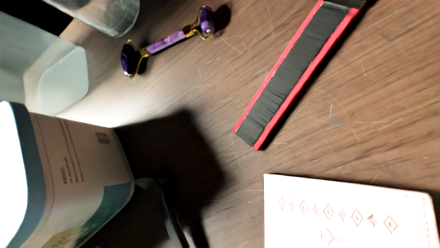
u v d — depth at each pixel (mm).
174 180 239
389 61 159
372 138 157
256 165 194
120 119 299
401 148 149
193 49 251
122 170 259
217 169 214
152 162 259
